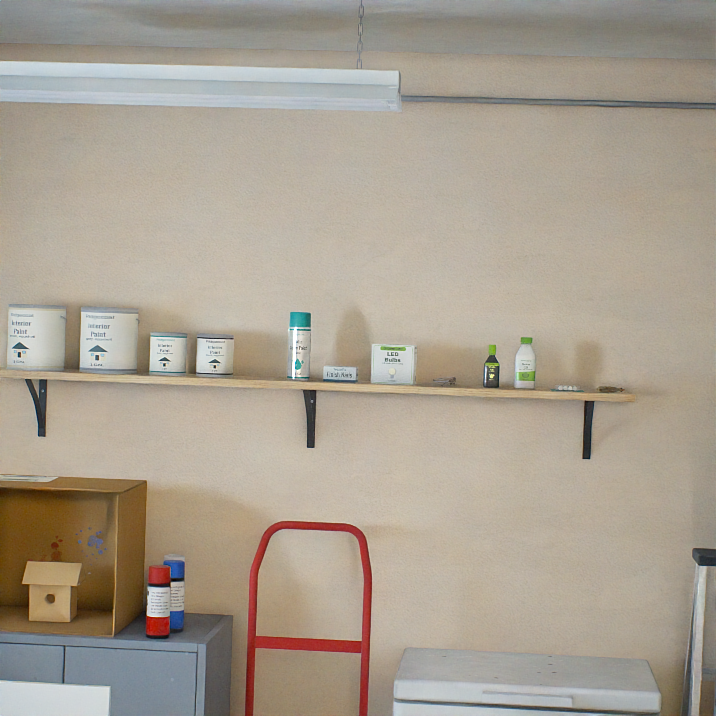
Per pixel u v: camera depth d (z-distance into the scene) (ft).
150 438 17.812
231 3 15.032
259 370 17.704
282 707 17.774
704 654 17.419
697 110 17.287
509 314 17.487
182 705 16.248
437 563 17.609
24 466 17.924
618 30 15.732
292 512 17.714
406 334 17.575
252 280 17.686
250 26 16.236
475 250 17.498
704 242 17.315
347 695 17.717
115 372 17.126
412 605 17.641
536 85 17.408
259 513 17.742
